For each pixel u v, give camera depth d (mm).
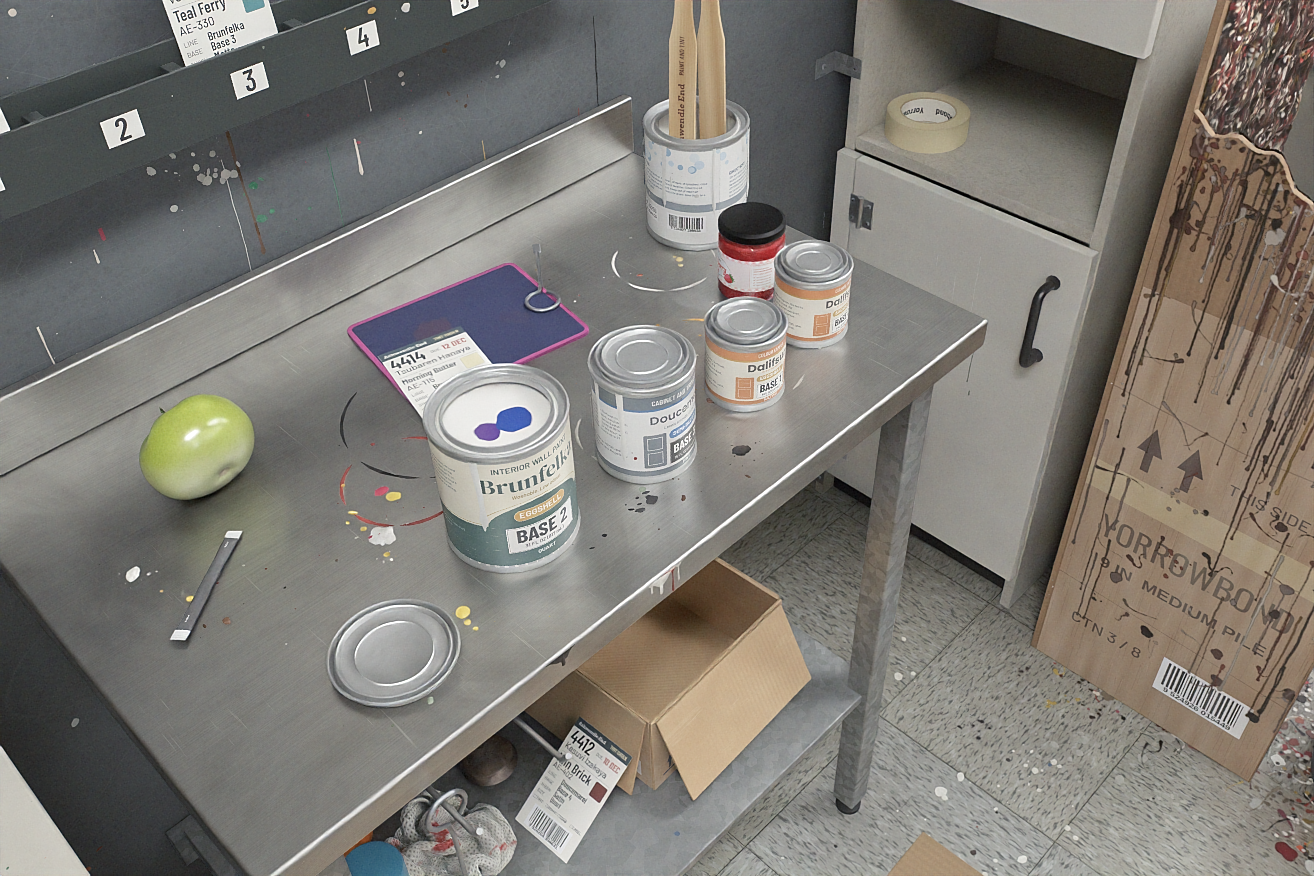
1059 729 1801
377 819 791
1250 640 1595
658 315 1164
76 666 881
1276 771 1736
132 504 988
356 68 1052
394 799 794
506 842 1367
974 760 1766
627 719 1354
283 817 769
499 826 1370
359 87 1134
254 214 1116
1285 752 1758
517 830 1390
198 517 975
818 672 1545
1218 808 1697
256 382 1104
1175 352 1459
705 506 968
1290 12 1350
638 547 936
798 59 1608
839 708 1503
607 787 1368
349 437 1043
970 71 1856
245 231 1118
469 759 1446
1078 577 1767
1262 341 1370
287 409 1074
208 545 951
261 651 870
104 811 1332
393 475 1005
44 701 1203
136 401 1079
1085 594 1774
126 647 877
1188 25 1370
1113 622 1761
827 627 1959
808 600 2002
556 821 1379
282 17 1000
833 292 1080
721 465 1003
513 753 1458
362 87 1137
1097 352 1686
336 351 1136
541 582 912
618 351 960
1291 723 1798
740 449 1016
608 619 887
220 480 973
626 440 960
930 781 1742
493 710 831
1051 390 1656
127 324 1075
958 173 1626
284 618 893
